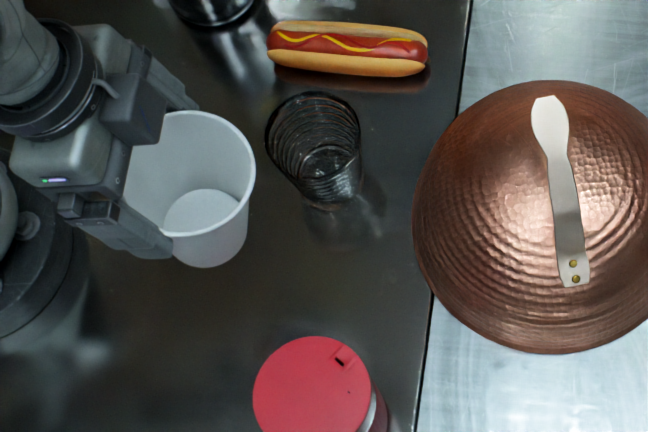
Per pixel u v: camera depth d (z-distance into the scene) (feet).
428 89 3.949
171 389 3.621
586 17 4.036
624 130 3.567
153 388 3.623
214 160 3.045
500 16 4.042
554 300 3.456
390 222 3.793
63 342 3.675
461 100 3.938
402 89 3.951
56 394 3.621
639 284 3.517
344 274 3.737
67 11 4.068
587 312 3.490
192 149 3.005
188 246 2.899
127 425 3.586
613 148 3.513
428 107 3.927
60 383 3.632
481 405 3.594
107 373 3.641
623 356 3.639
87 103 2.444
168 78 2.809
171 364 3.647
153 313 3.703
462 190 3.506
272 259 3.757
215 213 3.144
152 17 4.055
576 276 3.412
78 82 2.395
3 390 3.627
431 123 3.907
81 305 3.715
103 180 2.519
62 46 2.450
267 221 3.800
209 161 3.054
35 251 3.615
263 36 4.025
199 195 3.158
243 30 4.034
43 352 3.666
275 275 3.739
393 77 3.966
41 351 3.667
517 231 3.429
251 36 4.025
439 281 3.622
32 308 3.658
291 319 3.690
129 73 2.611
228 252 3.059
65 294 3.728
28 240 3.627
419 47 3.892
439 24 4.031
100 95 2.472
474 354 3.648
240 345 3.664
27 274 3.591
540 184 3.448
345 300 3.708
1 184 3.500
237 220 2.900
